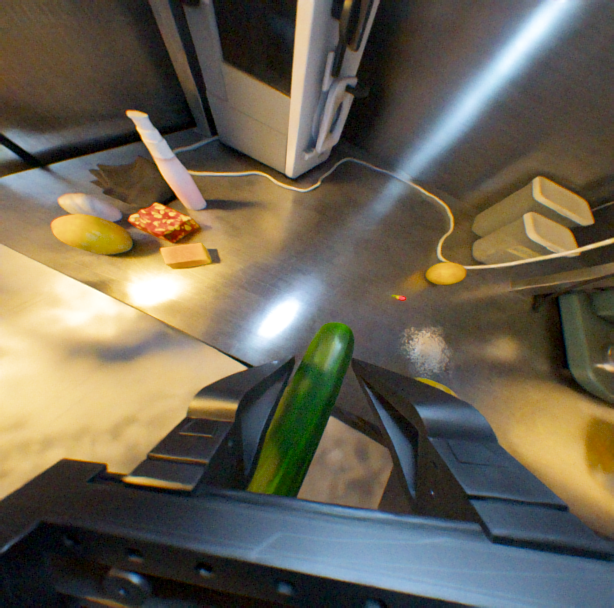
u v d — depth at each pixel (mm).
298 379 106
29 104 216
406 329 271
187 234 253
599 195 367
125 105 277
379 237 347
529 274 417
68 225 172
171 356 246
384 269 314
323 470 232
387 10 286
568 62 261
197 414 53
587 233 432
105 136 283
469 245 409
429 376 247
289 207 324
